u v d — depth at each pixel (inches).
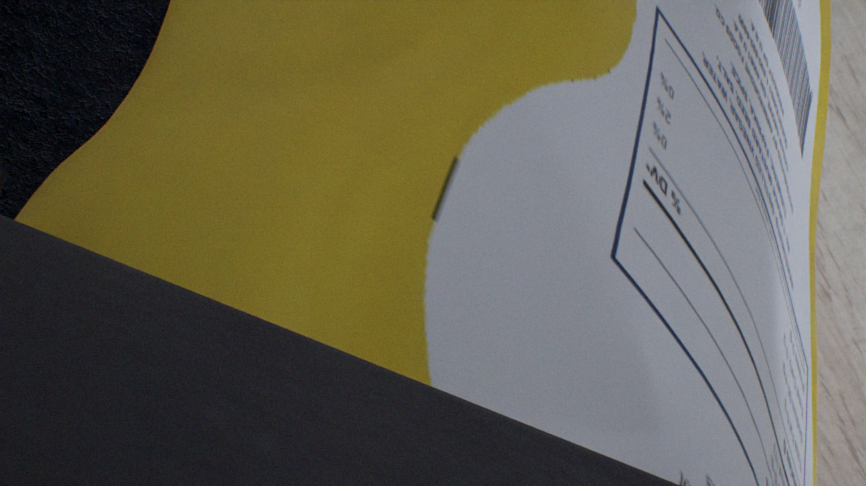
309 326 3.69
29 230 2.04
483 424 2.12
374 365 2.13
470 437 2.08
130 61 21.57
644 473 2.20
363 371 2.10
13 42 21.68
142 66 21.59
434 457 1.99
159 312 2.01
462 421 2.10
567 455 2.15
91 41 21.48
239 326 2.06
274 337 2.08
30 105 22.28
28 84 22.07
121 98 21.97
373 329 3.77
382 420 2.01
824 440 23.99
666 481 2.21
